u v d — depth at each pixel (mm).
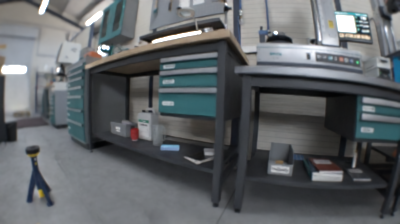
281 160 1017
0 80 830
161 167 1412
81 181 929
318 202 791
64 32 5580
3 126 935
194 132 1761
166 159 1070
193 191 1048
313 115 1218
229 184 1157
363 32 632
